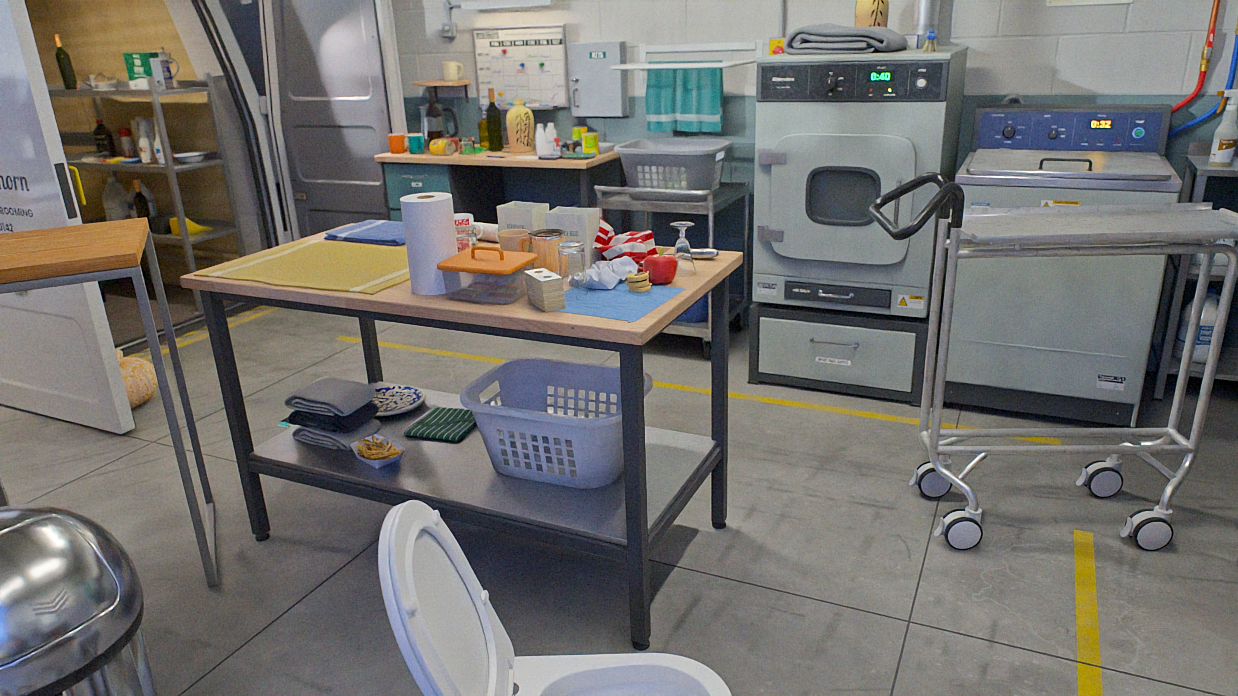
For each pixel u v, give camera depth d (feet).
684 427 10.998
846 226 10.752
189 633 7.566
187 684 6.968
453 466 8.167
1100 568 7.917
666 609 7.614
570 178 15.102
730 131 13.601
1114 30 11.027
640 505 6.632
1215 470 9.474
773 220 11.127
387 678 6.941
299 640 7.420
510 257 6.881
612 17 13.800
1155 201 9.363
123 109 18.080
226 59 16.107
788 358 11.847
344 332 15.034
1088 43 11.191
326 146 16.175
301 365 13.611
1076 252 7.539
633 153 12.546
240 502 9.668
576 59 14.030
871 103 10.267
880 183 10.396
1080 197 9.658
